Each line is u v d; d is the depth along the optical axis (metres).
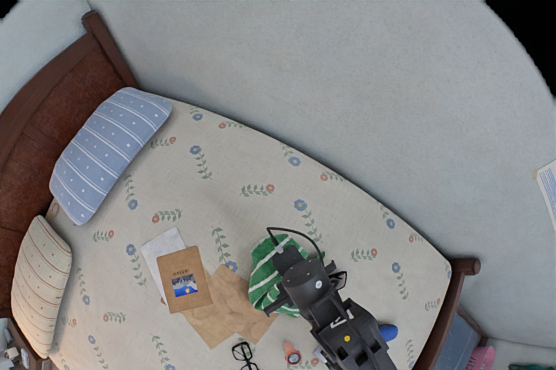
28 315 0.458
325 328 0.237
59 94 0.433
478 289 0.666
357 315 0.217
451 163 0.359
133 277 0.616
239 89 0.603
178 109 0.699
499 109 0.124
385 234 0.631
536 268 0.211
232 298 0.605
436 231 0.641
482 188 0.318
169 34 0.417
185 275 0.613
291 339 0.592
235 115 0.769
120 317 0.600
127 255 0.626
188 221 0.639
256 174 0.658
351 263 0.620
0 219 0.415
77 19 0.232
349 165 0.686
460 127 0.255
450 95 0.213
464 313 0.996
